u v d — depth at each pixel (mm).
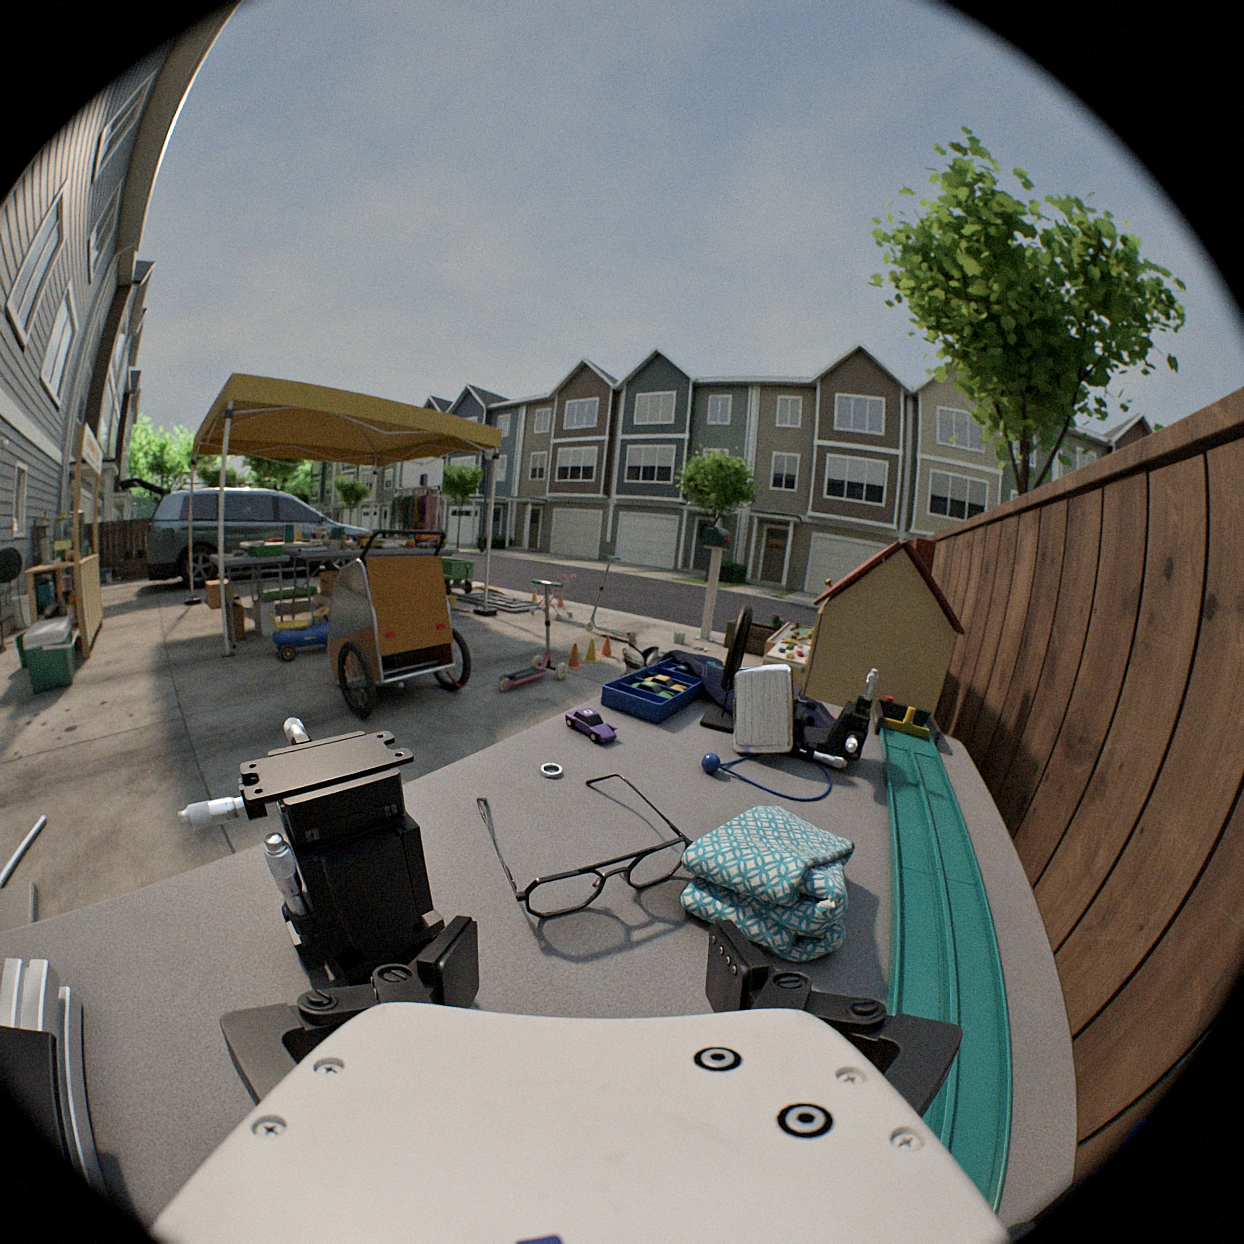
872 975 188
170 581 5558
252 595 4651
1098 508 337
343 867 157
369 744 210
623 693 598
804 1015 58
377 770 189
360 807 174
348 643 1950
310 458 5026
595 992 194
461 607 5157
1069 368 1230
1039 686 518
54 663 1377
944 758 495
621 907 262
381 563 1975
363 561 2007
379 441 5335
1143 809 175
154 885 172
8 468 1549
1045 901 301
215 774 1293
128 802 948
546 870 292
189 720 1611
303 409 3978
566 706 2492
